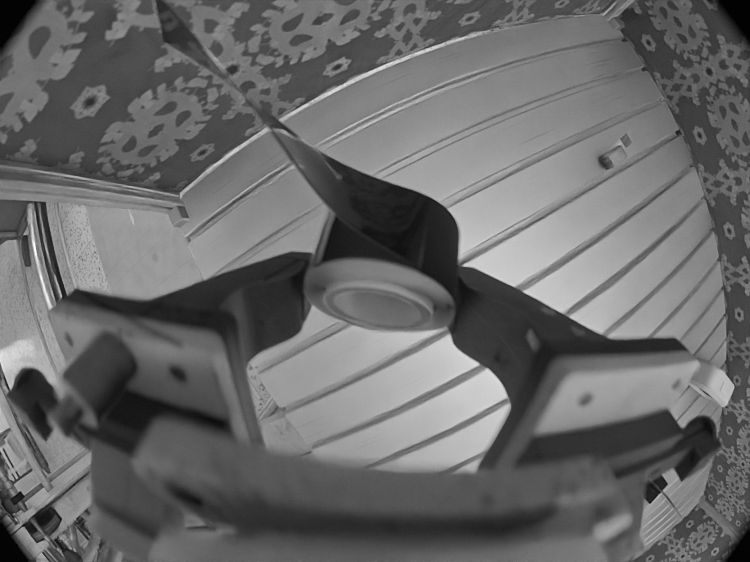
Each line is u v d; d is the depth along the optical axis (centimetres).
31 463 49.2
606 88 28.2
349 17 19.0
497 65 28.9
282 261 9.7
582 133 30.4
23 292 121.9
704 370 27.1
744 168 17.7
